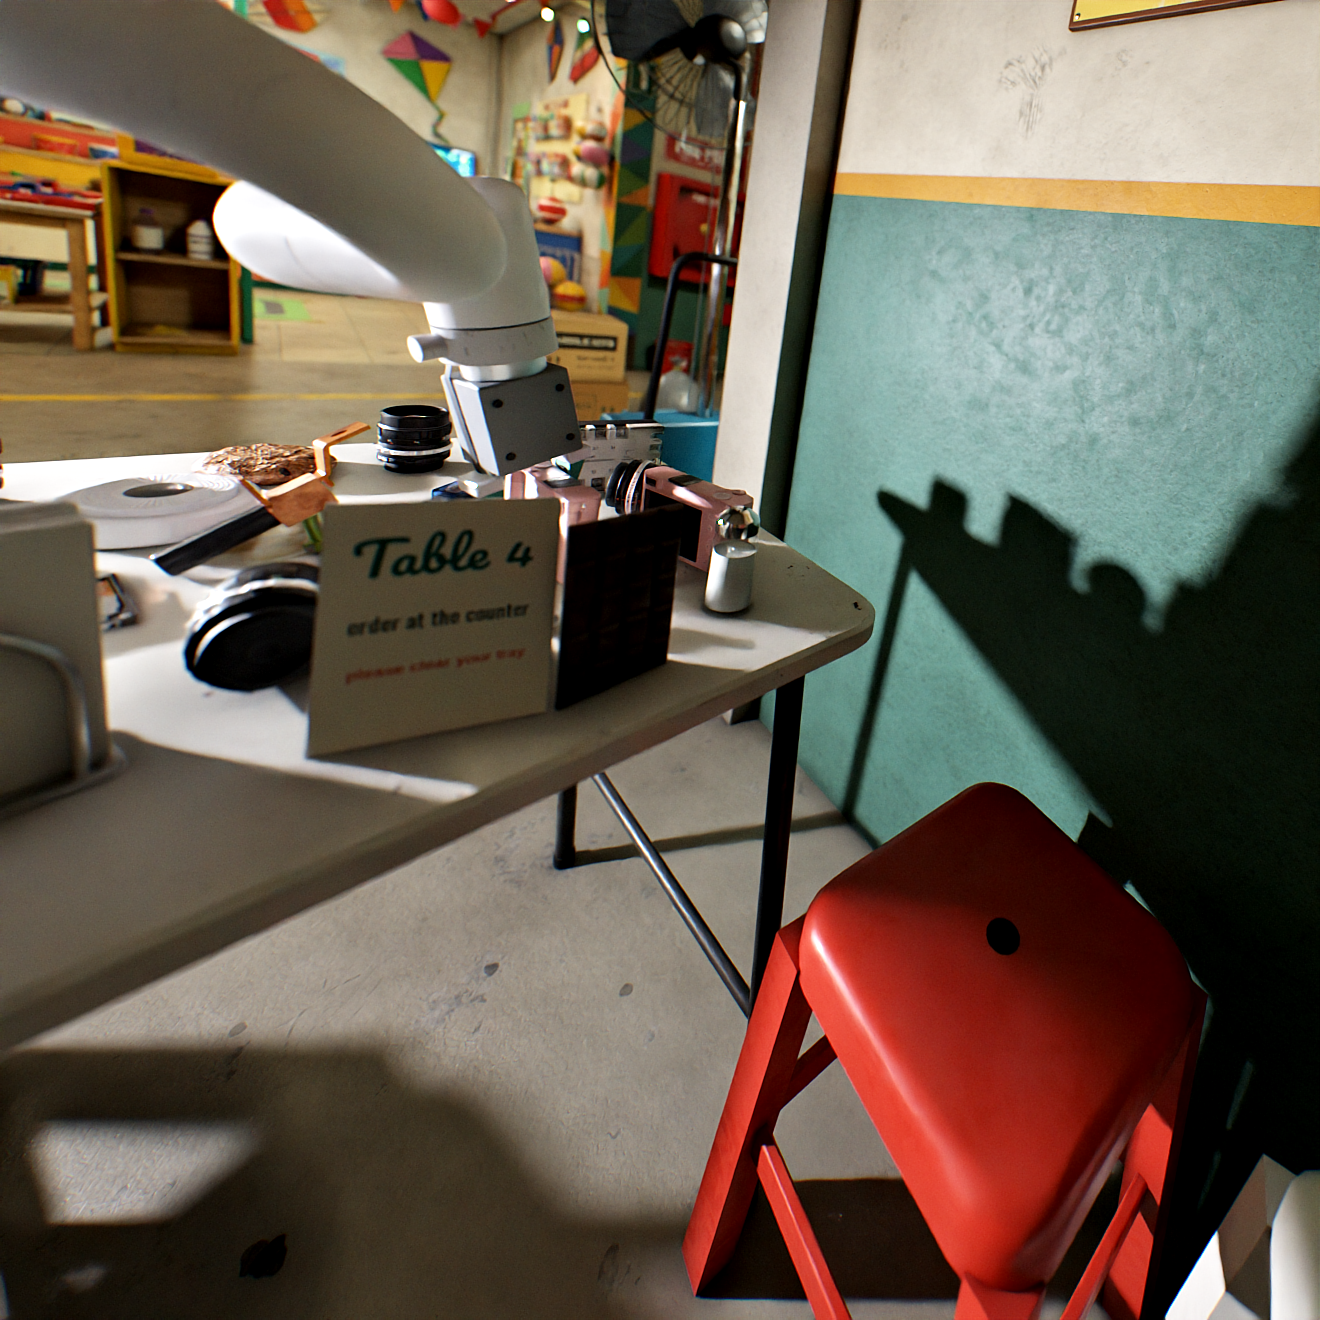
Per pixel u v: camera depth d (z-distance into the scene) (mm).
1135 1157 584
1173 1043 497
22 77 232
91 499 432
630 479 593
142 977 223
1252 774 658
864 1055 450
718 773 1170
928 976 499
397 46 5292
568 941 852
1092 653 785
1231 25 665
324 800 284
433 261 338
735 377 1259
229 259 3048
